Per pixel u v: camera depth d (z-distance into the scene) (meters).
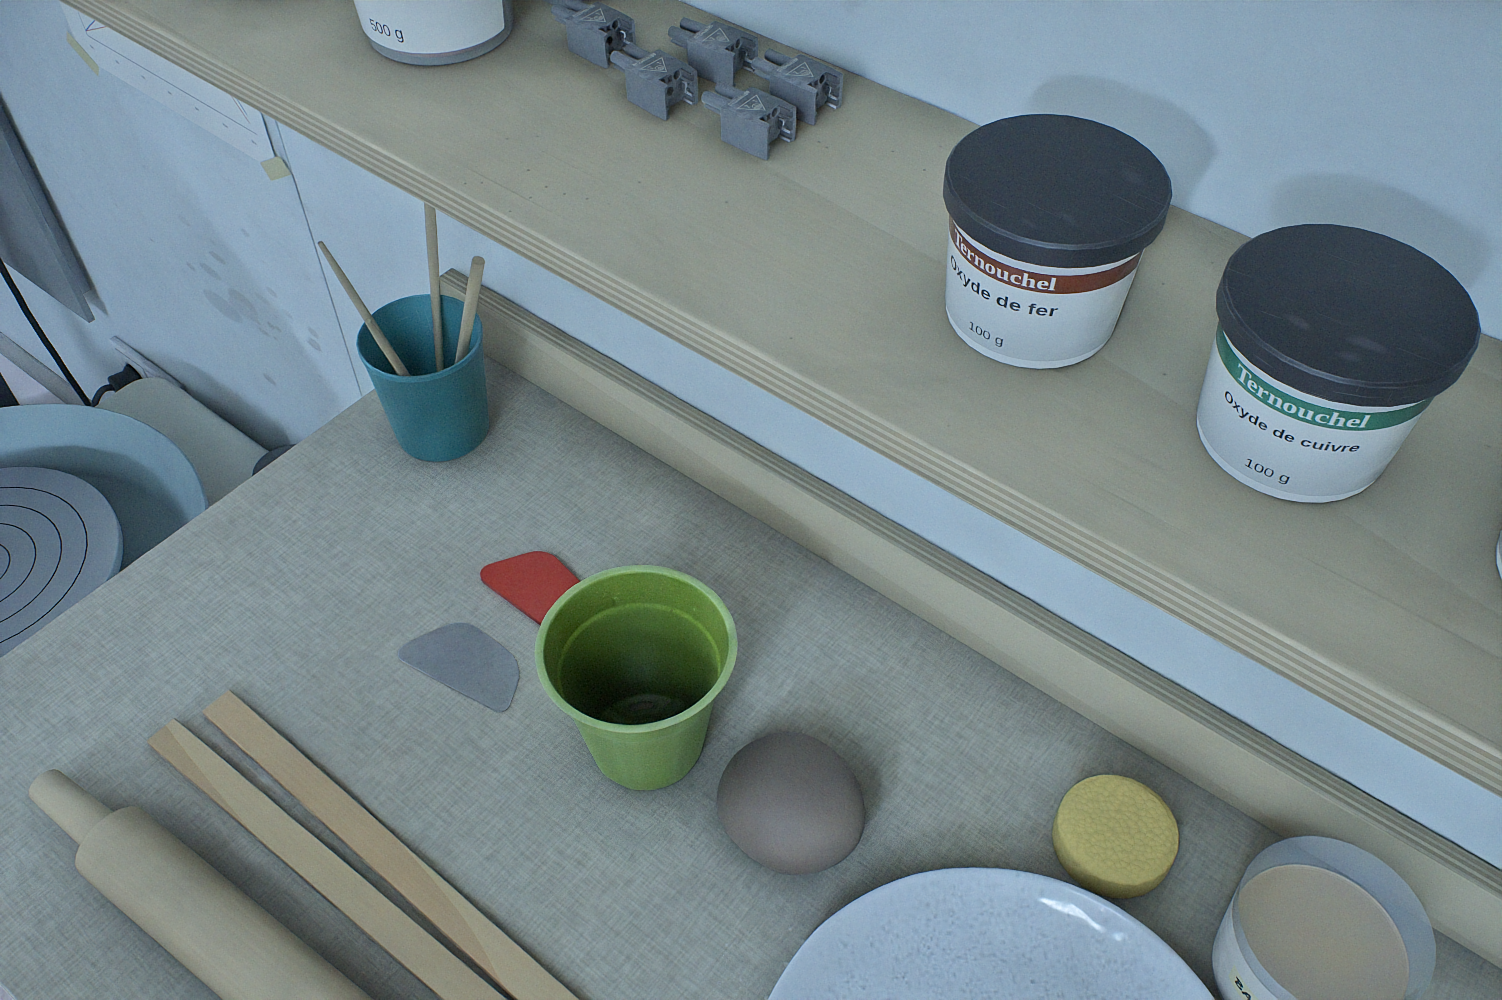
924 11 0.634
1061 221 0.486
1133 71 0.582
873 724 0.865
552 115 0.656
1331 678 0.447
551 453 1.023
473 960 0.759
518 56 0.691
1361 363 0.437
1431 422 0.516
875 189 0.615
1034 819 0.820
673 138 0.643
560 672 0.794
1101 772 0.841
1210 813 0.822
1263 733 0.795
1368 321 0.450
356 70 0.683
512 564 0.946
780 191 0.615
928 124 0.650
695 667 0.838
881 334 0.550
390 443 1.031
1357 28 0.510
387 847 0.801
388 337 1.000
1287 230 0.483
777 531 0.972
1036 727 0.863
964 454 0.506
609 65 0.684
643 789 0.830
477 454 1.023
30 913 0.782
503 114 0.657
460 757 0.850
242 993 0.712
